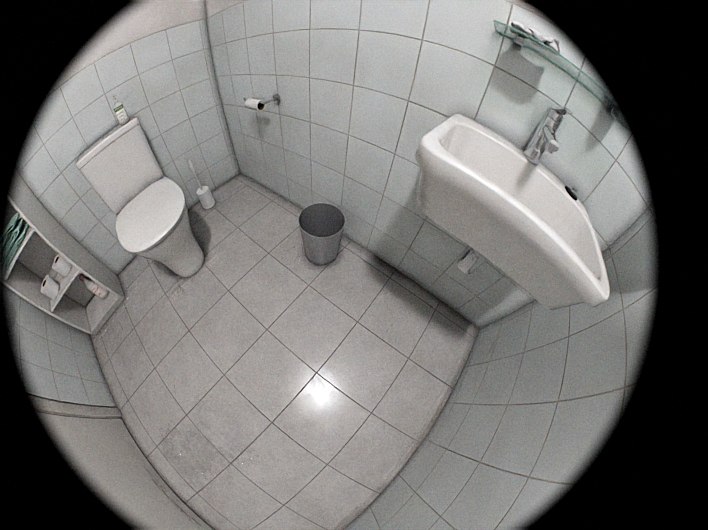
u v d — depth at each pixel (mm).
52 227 416
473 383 673
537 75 191
